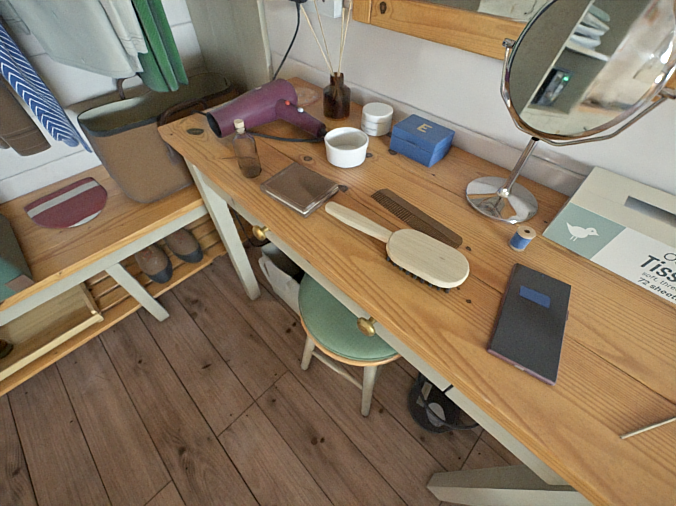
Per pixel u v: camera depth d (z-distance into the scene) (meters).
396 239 0.408
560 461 0.277
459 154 0.597
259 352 1.105
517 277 0.397
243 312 1.209
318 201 0.487
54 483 0.861
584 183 0.428
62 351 0.985
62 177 1.040
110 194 0.989
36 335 0.993
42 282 0.774
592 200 0.405
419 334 0.356
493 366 0.332
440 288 0.397
